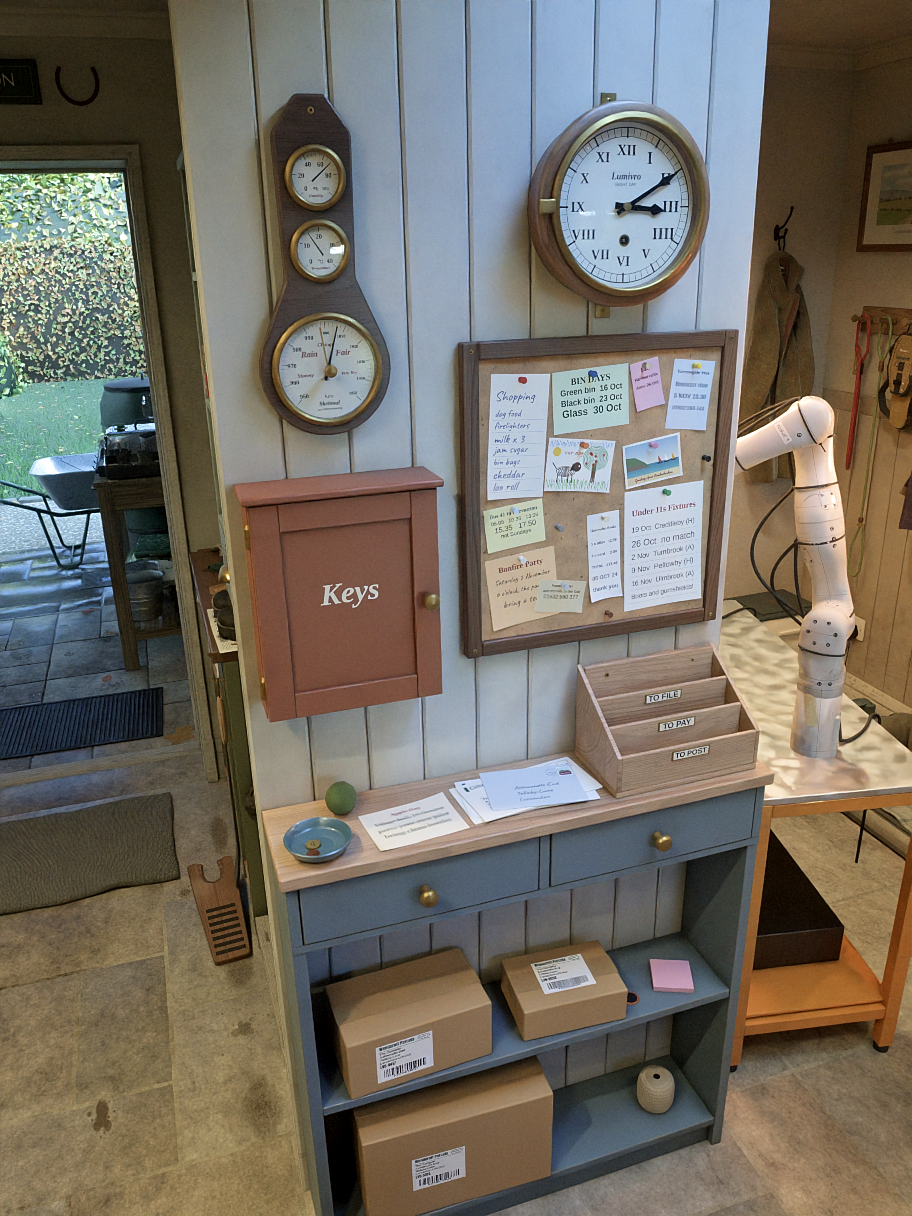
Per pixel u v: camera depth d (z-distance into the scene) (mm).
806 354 3345
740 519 3654
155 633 4198
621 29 1271
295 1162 1875
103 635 4613
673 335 1427
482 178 1280
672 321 1442
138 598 4184
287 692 1342
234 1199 1800
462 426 1373
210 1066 2109
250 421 1290
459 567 1466
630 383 1439
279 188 1178
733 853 1669
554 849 1478
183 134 1150
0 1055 2145
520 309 1359
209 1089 2049
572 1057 1924
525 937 1780
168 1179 1842
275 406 1268
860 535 3486
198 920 2588
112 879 2739
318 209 1193
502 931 1746
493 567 1468
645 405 1458
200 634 3111
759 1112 1955
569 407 1419
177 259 2711
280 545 1268
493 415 1385
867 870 2718
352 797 1462
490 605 1488
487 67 1233
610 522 1508
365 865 1361
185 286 2742
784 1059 2085
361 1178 1671
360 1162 1648
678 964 1793
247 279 1227
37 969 2414
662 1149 1861
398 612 1363
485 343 1337
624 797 1505
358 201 1239
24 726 3706
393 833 1426
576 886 1522
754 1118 1942
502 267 1330
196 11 1107
